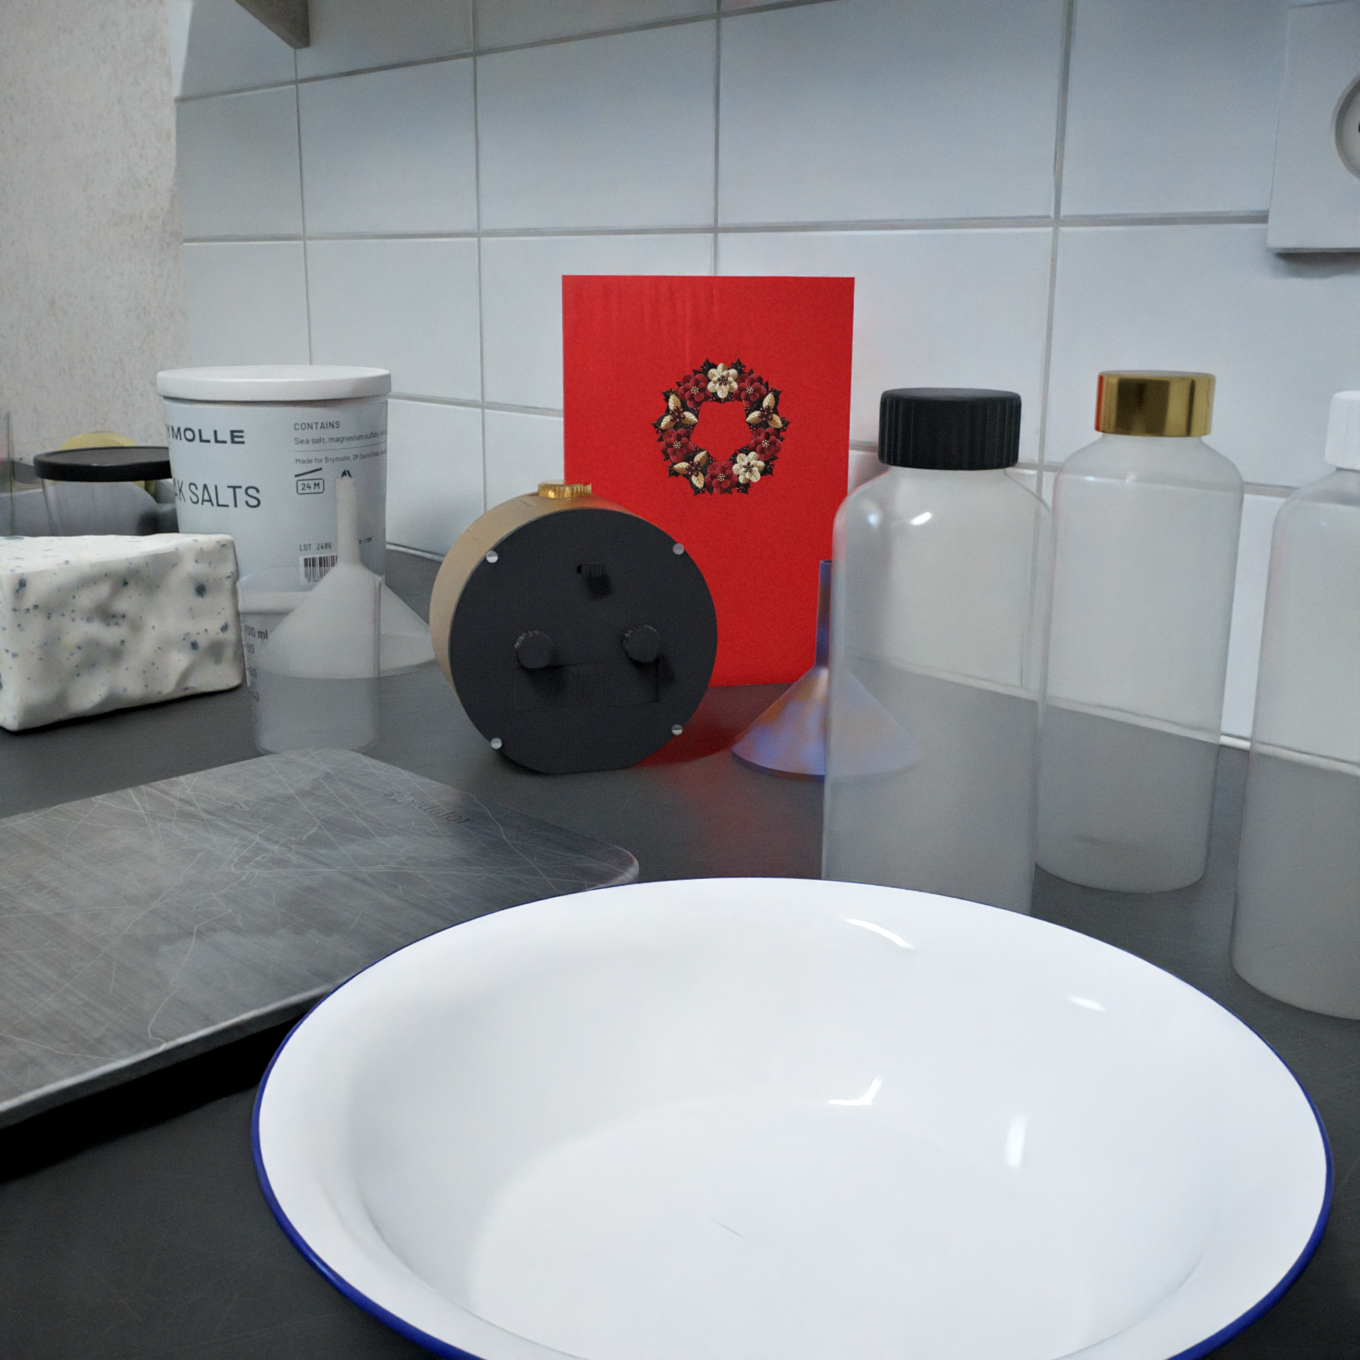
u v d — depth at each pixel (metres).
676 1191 0.312
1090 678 0.672
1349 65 0.543
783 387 0.680
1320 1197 0.243
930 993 0.346
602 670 0.577
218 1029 0.348
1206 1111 0.283
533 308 0.905
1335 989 0.411
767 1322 0.274
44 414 1.472
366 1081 0.291
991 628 0.706
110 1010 0.355
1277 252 0.576
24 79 1.382
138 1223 0.306
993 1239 0.298
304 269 1.079
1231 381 0.604
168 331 1.261
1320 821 0.538
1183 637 0.637
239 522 0.833
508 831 0.470
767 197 0.761
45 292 1.424
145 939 0.392
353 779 0.517
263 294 1.125
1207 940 0.441
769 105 0.750
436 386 0.988
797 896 0.363
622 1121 0.337
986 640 0.709
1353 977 0.418
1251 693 0.619
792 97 0.739
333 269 1.052
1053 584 0.678
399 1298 0.218
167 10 1.158
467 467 0.978
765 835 0.520
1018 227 0.662
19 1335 0.274
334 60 1.011
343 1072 0.287
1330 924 0.452
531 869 0.440
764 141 0.756
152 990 0.365
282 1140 0.258
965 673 0.721
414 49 0.947
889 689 0.704
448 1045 0.318
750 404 0.678
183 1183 0.320
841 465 0.694
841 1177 0.318
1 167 1.450
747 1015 0.353
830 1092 0.345
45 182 1.385
